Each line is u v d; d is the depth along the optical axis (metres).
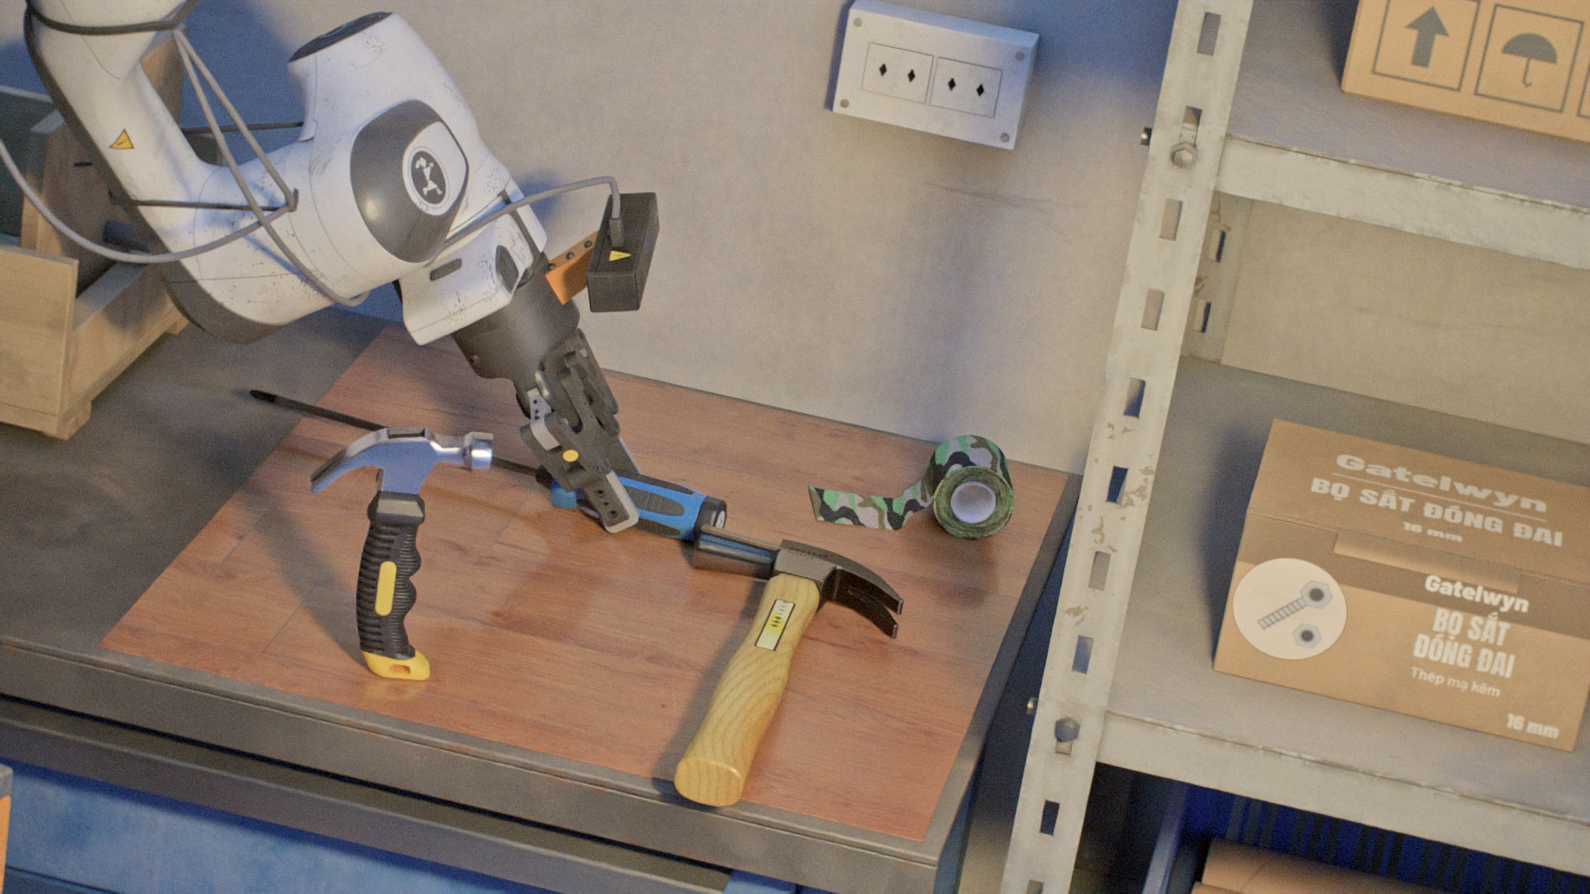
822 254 2.782
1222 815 2.725
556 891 2.327
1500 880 2.701
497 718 2.308
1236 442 2.591
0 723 2.324
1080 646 2.278
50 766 2.327
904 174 2.749
